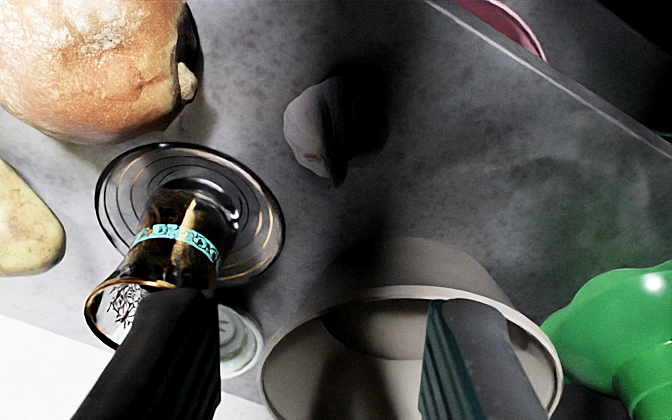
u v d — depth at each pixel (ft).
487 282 1.028
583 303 1.195
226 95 0.931
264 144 0.990
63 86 0.708
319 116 0.811
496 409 0.238
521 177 1.008
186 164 1.004
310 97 0.824
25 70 0.687
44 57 0.679
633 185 1.007
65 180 1.065
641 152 0.962
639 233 1.079
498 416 0.234
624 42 2.180
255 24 0.851
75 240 1.167
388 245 1.086
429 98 0.916
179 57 0.800
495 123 0.940
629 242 1.095
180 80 0.804
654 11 3.952
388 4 0.821
